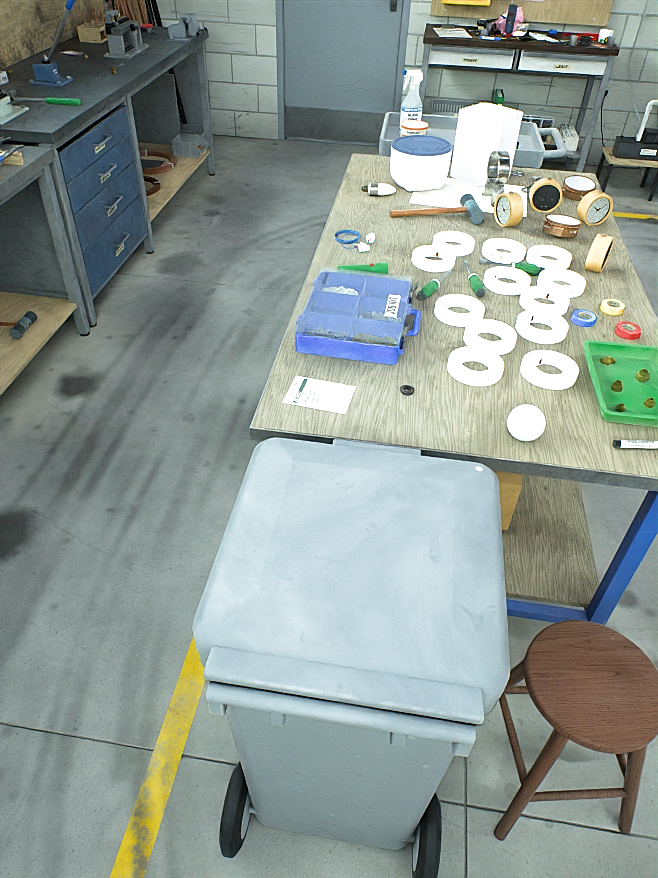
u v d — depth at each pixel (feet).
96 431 8.484
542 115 16.004
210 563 6.960
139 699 5.823
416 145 7.882
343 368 5.219
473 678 3.027
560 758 5.543
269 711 3.027
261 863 4.903
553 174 8.637
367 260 6.635
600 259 6.382
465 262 6.516
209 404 8.966
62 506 7.502
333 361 5.288
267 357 9.844
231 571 3.401
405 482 3.884
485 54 13.956
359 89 16.297
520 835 5.094
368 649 3.094
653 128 15.818
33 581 6.726
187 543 7.152
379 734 3.598
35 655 6.111
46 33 11.652
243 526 3.634
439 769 3.803
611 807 5.265
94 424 8.586
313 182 15.187
